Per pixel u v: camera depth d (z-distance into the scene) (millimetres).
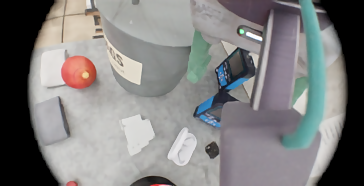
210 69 454
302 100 317
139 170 280
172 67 229
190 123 359
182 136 284
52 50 302
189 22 187
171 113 352
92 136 272
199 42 126
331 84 252
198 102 391
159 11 173
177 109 361
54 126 232
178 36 176
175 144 287
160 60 202
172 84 318
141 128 297
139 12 164
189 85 402
